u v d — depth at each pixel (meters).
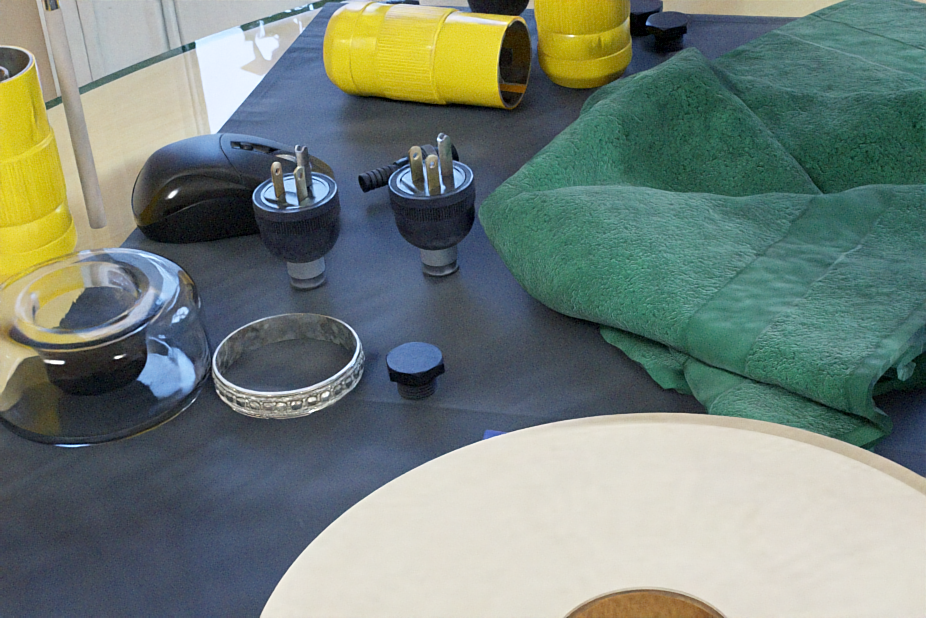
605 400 0.794
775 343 0.757
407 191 0.864
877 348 0.747
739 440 0.419
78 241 0.970
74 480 0.778
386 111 1.051
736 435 0.421
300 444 0.786
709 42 1.091
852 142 0.918
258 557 0.725
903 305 0.784
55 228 0.916
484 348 0.836
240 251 0.930
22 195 0.896
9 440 0.807
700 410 0.781
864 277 0.807
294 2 2.243
